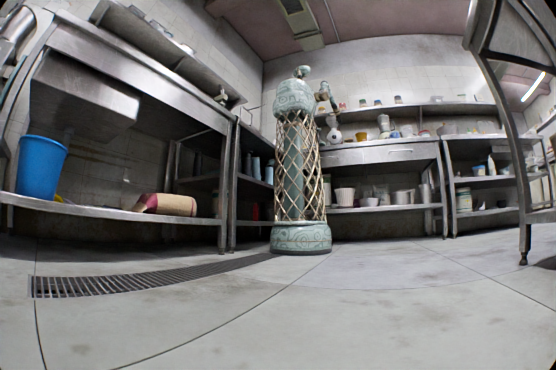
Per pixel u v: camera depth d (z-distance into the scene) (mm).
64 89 382
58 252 469
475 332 142
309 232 1130
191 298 403
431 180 1786
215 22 1987
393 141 1483
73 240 766
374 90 2262
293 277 647
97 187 957
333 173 1989
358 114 2133
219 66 2107
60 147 428
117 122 686
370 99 2275
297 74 1571
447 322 205
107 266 510
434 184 1814
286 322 317
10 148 381
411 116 2000
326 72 2604
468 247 746
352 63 2443
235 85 2404
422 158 1368
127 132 1162
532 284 143
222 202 1122
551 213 150
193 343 222
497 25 204
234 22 2245
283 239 1157
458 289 314
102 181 992
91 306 231
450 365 109
